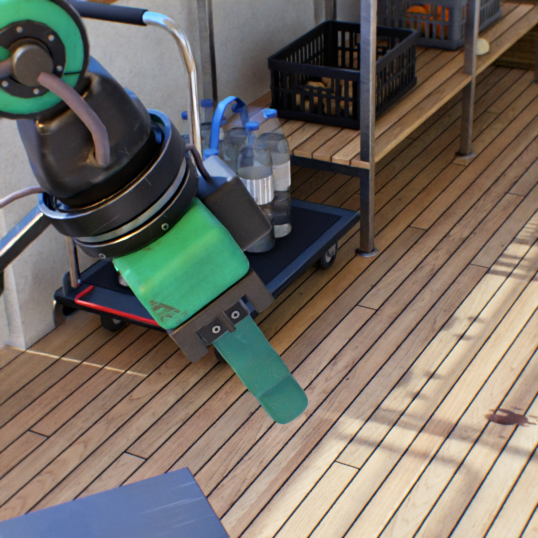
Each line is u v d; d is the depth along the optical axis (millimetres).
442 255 3160
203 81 3191
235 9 3337
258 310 523
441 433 2472
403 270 3095
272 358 564
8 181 2636
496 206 3409
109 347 2814
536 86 4256
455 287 3006
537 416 2513
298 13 3674
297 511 2271
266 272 2793
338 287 3028
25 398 2640
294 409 588
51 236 2814
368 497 2300
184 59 2272
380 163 3709
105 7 2281
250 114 3376
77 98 460
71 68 470
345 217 3043
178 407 2587
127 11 2257
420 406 2558
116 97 486
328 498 2301
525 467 2367
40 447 2480
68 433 2519
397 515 2251
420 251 3184
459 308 2915
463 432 2472
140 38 2964
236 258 506
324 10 3826
